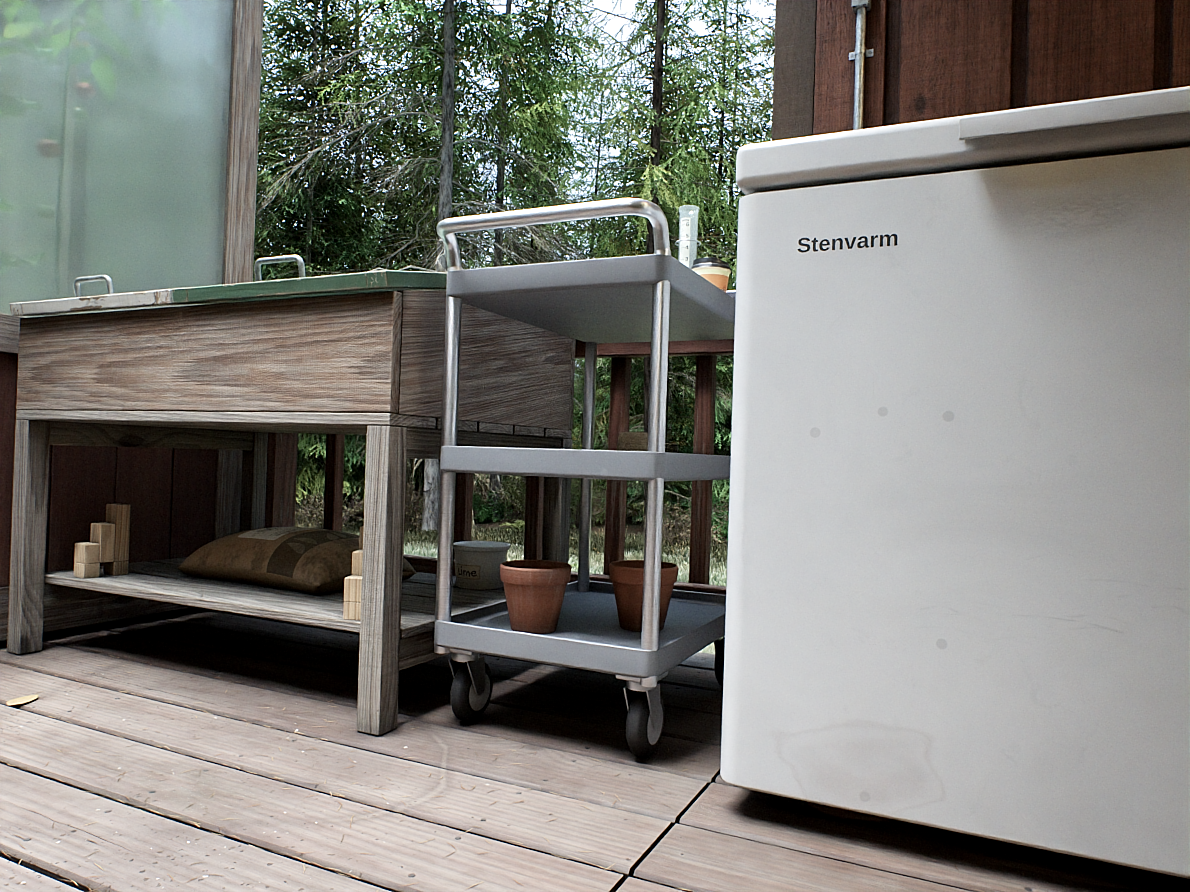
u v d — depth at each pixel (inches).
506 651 49.22
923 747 36.12
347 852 35.38
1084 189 33.93
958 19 60.88
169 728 50.01
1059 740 33.89
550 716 54.96
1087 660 33.52
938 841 38.22
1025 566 34.57
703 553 70.59
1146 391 32.85
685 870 34.82
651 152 539.37
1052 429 34.25
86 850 34.69
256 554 65.65
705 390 70.83
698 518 70.85
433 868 34.27
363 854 35.25
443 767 45.76
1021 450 34.73
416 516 537.14
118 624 77.90
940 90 61.32
